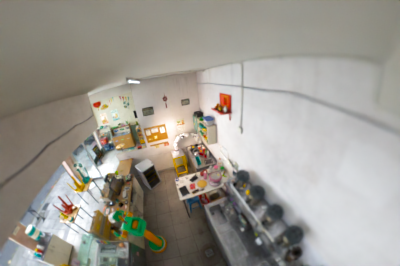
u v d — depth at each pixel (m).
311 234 0.636
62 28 0.096
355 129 0.350
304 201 0.799
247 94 1.430
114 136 5.368
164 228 2.236
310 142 0.737
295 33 0.276
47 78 0.258
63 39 0.130
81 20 0.113
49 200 2.136
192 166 3.550
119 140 5.480
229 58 1.078
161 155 3.842
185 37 0.438
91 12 0.108
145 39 0.374
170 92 3.109
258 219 1.169
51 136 0.770
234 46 0.619
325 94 0.526
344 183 0.425
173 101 3.246
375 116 0.205
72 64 0.300
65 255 0.827
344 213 0.372
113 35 0.251
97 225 1.136
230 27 0.340
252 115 1.446
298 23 0.200
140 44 0.414
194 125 3.638
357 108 0.315
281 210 0.969
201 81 2.875
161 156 3.857
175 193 3.226
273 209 1.019
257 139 1.452
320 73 0.510
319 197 0.638
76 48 0.209
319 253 0.463
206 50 0.724
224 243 1.348
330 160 0.559
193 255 1.651
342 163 0.456
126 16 0.180
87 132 1.617
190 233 2.123
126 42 0.345
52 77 0.285
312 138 0.713
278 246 0.784
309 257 0.557
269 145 1.256
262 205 1.338
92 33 0.185
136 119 5.809
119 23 0.199
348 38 0.128
